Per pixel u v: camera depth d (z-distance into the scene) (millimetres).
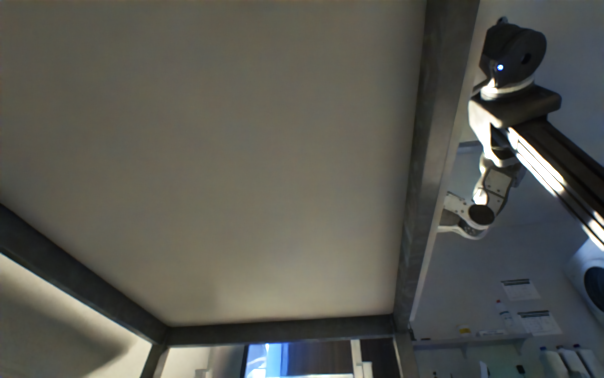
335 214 434
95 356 619
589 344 2255
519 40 484
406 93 297
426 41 250
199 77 284
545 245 2962
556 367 2050
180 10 243
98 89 293
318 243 488
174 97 299
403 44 263
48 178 381
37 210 427
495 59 500
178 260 526
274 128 327
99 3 239
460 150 2383
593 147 2449
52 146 343
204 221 445
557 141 510
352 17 248
